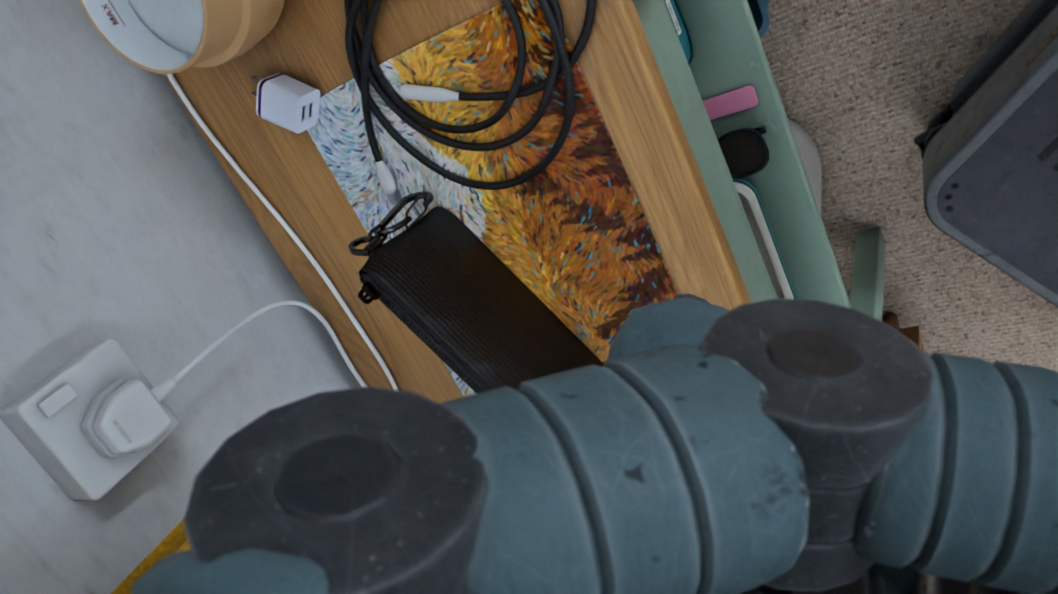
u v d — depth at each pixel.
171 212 0.674
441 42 0.531
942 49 1.110
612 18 0.479
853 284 1.168
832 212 1.301
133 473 0.603
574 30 0.493
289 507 0.070
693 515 0.077
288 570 0.063
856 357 0.088
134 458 0.570
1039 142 0.873
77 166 0.612
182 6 0.538
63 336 0.579
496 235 0.601
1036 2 0.959
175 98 0.699
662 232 0.547
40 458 0.540
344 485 0.072
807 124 1.239
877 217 1.277
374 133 0.587
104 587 0.568
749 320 0.096
